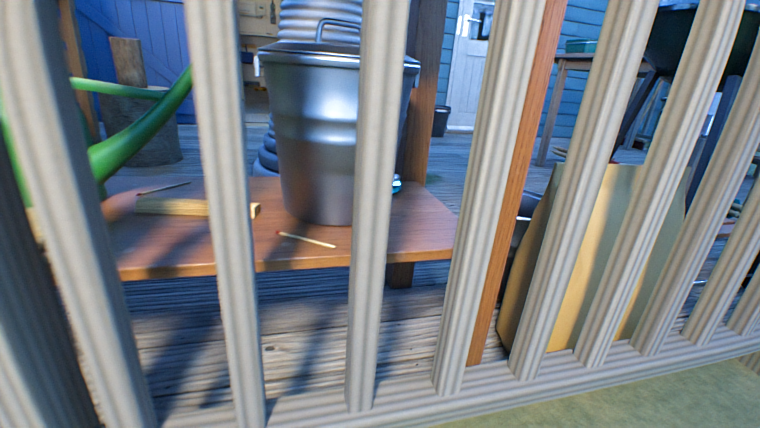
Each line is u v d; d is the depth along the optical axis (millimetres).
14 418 304
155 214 555
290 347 727
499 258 535
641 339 588
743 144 445
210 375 646
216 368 662
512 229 520
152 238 484
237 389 383
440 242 546
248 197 318
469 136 3413
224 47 255
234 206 303
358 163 333
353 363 413
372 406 459
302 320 804
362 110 309
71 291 295
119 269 412
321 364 690
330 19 519
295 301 863
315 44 457
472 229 382
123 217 536
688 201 879
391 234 558
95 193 294
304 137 504
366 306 384
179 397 596
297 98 481
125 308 342
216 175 289
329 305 863
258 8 6502
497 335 812
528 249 662
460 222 405
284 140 529
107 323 315
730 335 654
